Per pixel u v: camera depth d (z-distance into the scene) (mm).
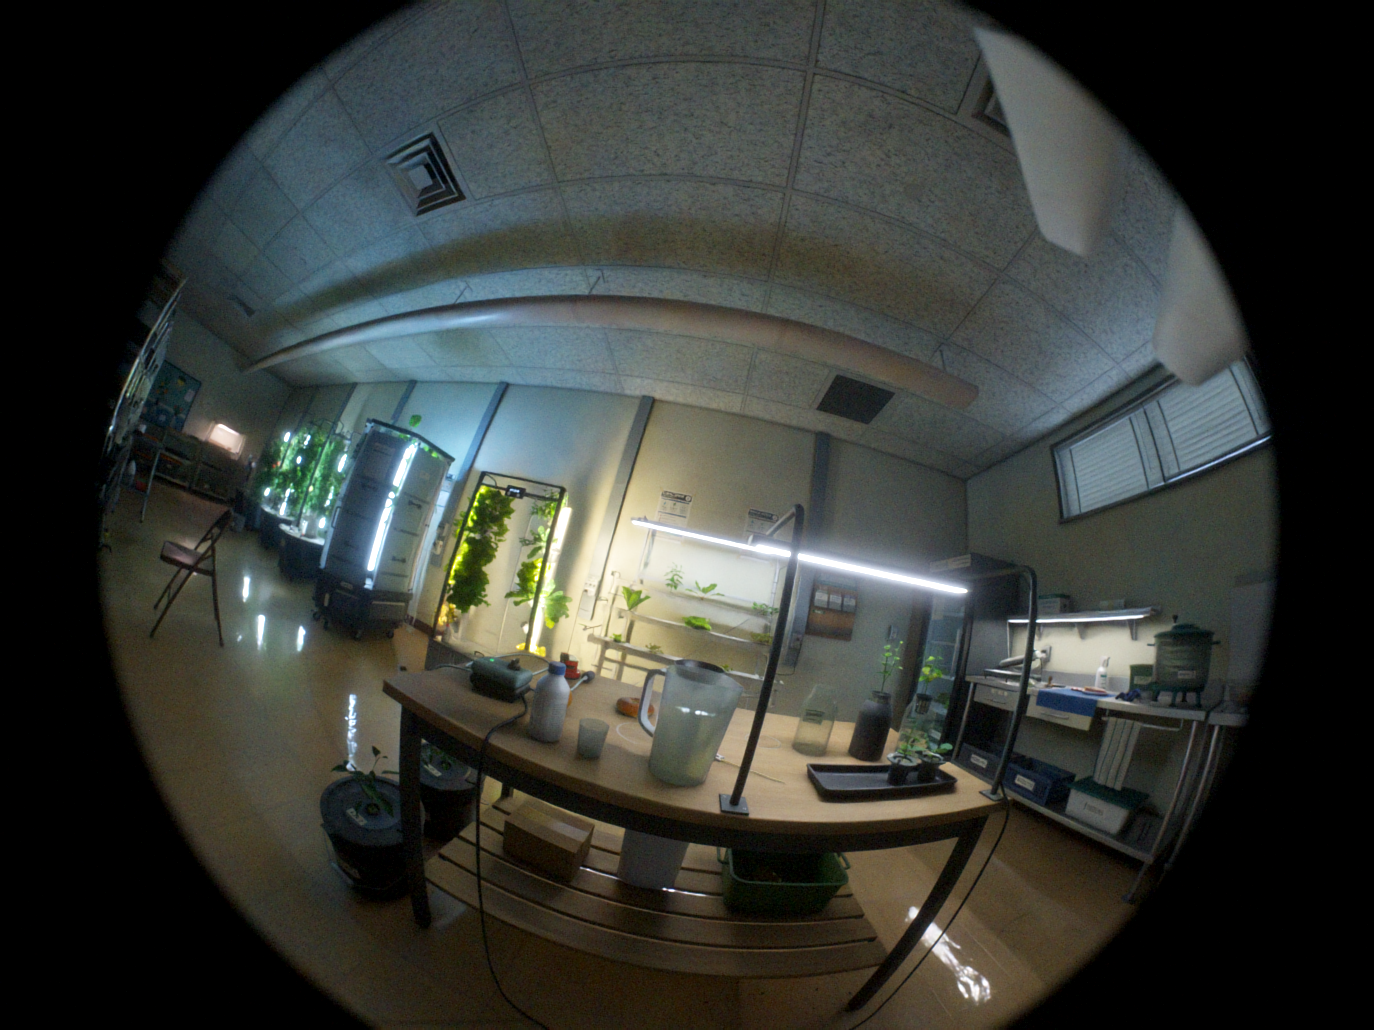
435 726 407
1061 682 1250
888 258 1187
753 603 2554
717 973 310
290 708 714
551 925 376
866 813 381
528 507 2964
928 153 587
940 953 300
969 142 442
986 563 1990
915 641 2584
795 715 2490
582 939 360
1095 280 574
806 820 369
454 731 405
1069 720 832
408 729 428
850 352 1521
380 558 1923
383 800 454
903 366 1476
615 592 2771
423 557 2878
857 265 1303
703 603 2559
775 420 3064
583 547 2865
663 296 1883
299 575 2014
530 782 420
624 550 2851
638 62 477
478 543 2155
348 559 1760
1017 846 692
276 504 1866
